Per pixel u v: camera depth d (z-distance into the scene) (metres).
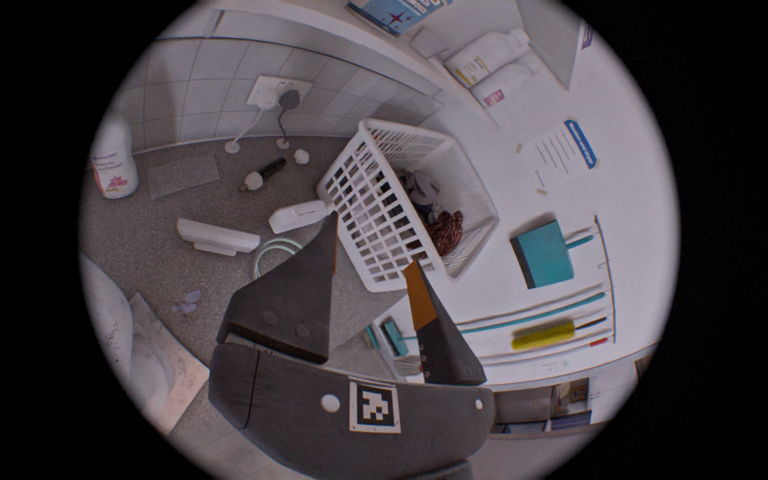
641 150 0.386
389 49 0.210
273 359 0.050
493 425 2.163
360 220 0.627
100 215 0.202
